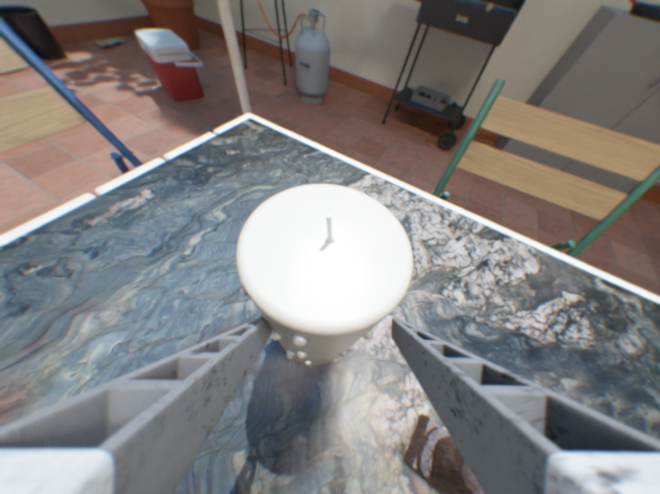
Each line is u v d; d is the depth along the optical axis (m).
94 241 0.237
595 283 0.296
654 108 1.224
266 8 2.203
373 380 0.197
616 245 1.453
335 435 0.173
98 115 1.509
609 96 1.269
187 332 0.199
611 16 1.112
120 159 0.546
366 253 0.092
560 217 1.545
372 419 0.181
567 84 1.312
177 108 1.683
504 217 1.466
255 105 1.863
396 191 0.349
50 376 0.171
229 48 0.756
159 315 0.204
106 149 1.335
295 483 0.155
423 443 0.161
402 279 0.087
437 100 1.889
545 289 0.279
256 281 0.079
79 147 1.315
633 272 1.335
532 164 0.543
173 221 0.264
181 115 1.637
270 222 0.095
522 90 1.729
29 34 1.690
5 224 0.989
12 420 0.155
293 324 0.073
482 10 1.261
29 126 0.438
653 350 0.251
